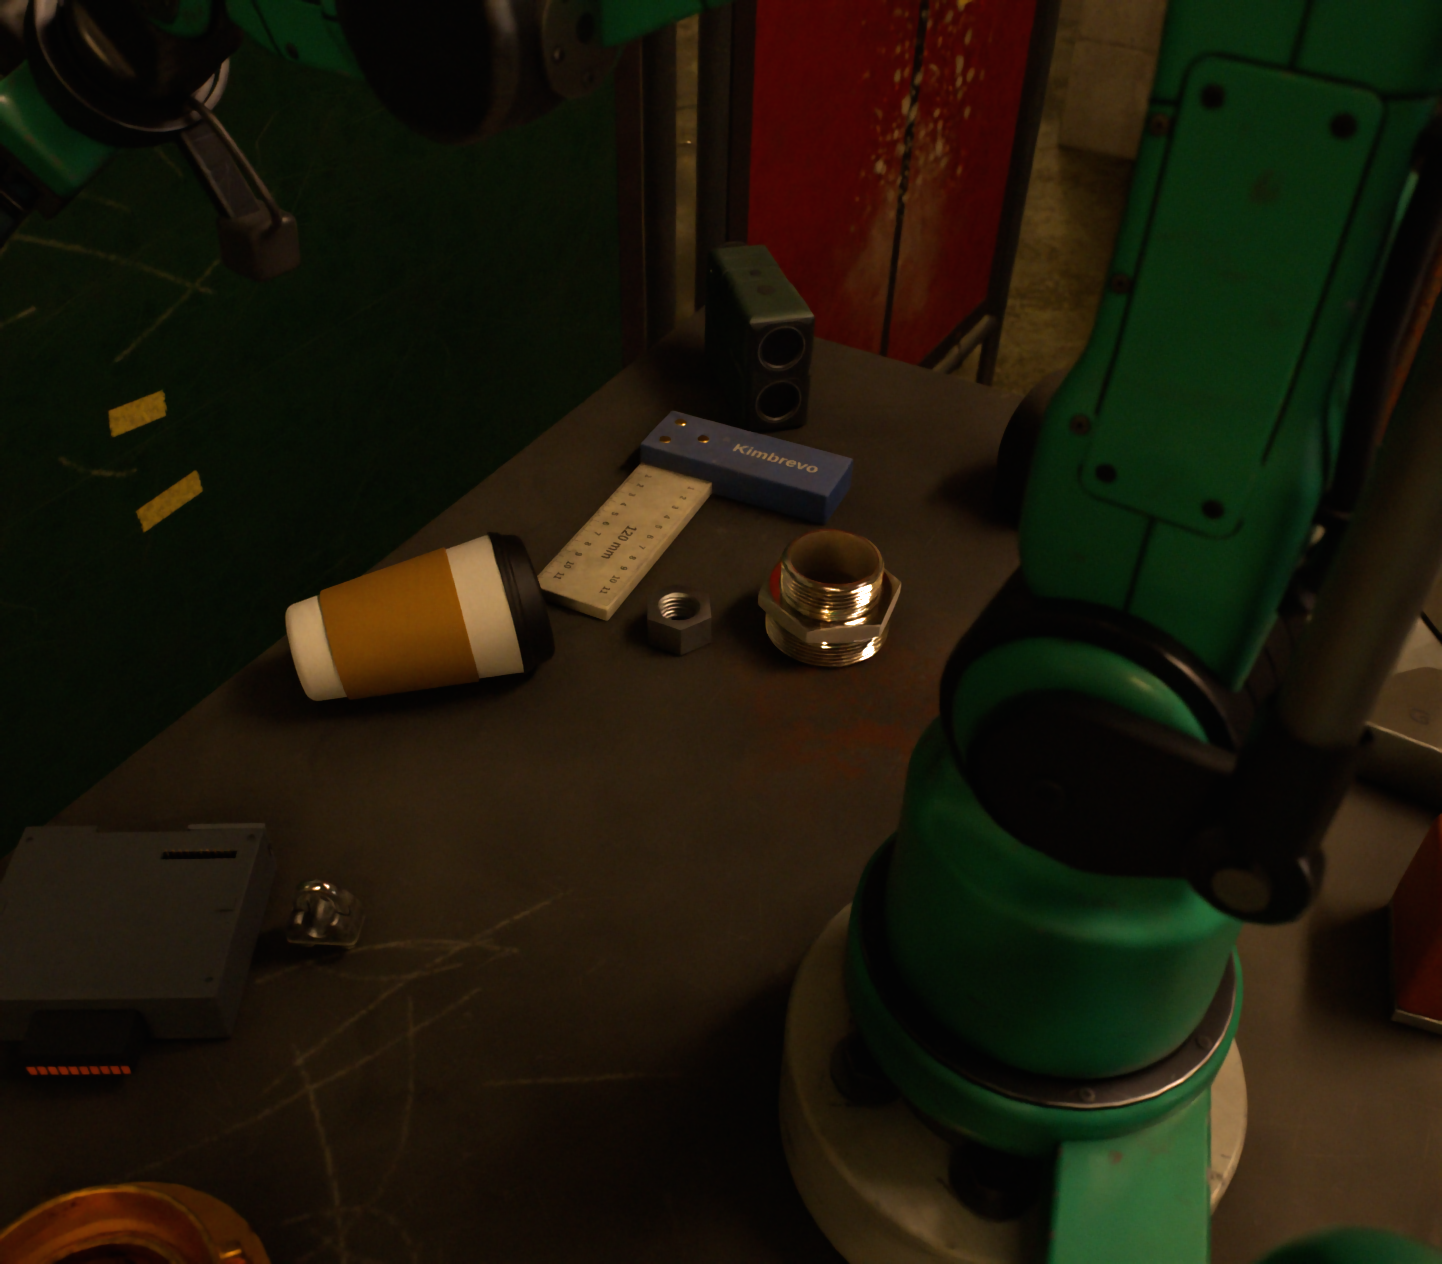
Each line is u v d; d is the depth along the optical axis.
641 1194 0.429
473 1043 0.469
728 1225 0.422
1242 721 0.279
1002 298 2.079
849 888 0.524
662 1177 0.434
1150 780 0.272
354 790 0.558
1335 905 0.523
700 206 1.217
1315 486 0.246
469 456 1.011
